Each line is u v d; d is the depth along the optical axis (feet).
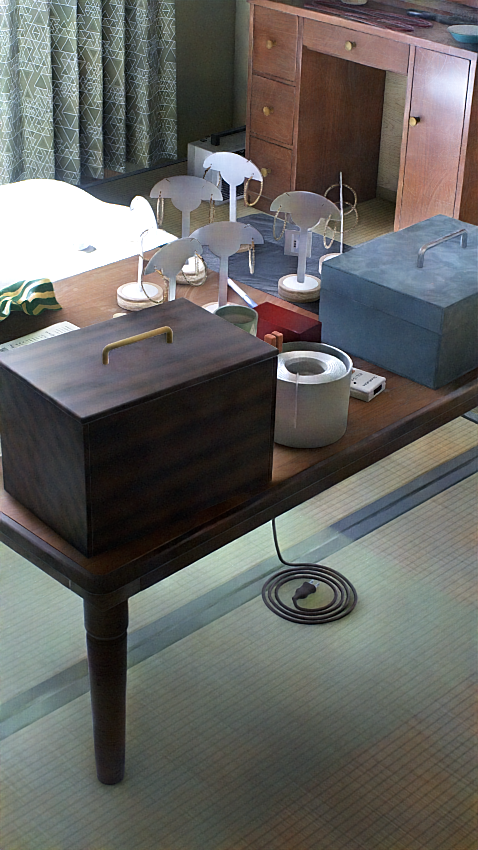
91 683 5.907
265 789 6.205
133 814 6.044
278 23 11.791
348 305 7.085
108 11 12.436
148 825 5.989
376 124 12.809
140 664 6.959
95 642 5.753
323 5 11.616
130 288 7.706
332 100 12.232
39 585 7.528
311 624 7.283
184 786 6.206
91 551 5.482
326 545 7.954
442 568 7.785
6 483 5.889
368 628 7.277
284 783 6.242
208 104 14.134
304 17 11.546
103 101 12.891
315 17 11.414
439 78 10.699
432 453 8.931
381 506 8.343
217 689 6.806
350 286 7.027
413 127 11.063
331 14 11.316
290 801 6.143
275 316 7.219
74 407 5.231
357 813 6.089
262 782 6.244
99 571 5.421
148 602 7.422
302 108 11.990
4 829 5.941
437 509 8.334
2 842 5.874
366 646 7.141
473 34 10.723
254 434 5.850
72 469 5.356
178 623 7.284
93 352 5.653
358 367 7.077
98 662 5.802
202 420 5.598
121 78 12.675
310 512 8.263
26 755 6.351
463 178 10.866
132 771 6.281
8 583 7.536
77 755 6.362
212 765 6.331
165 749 6.416
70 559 5.493
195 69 13.814
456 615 7.399
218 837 5.939
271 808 6.101
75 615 7.301
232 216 8.408
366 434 6.458
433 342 6.766
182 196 7.844
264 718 6.627
